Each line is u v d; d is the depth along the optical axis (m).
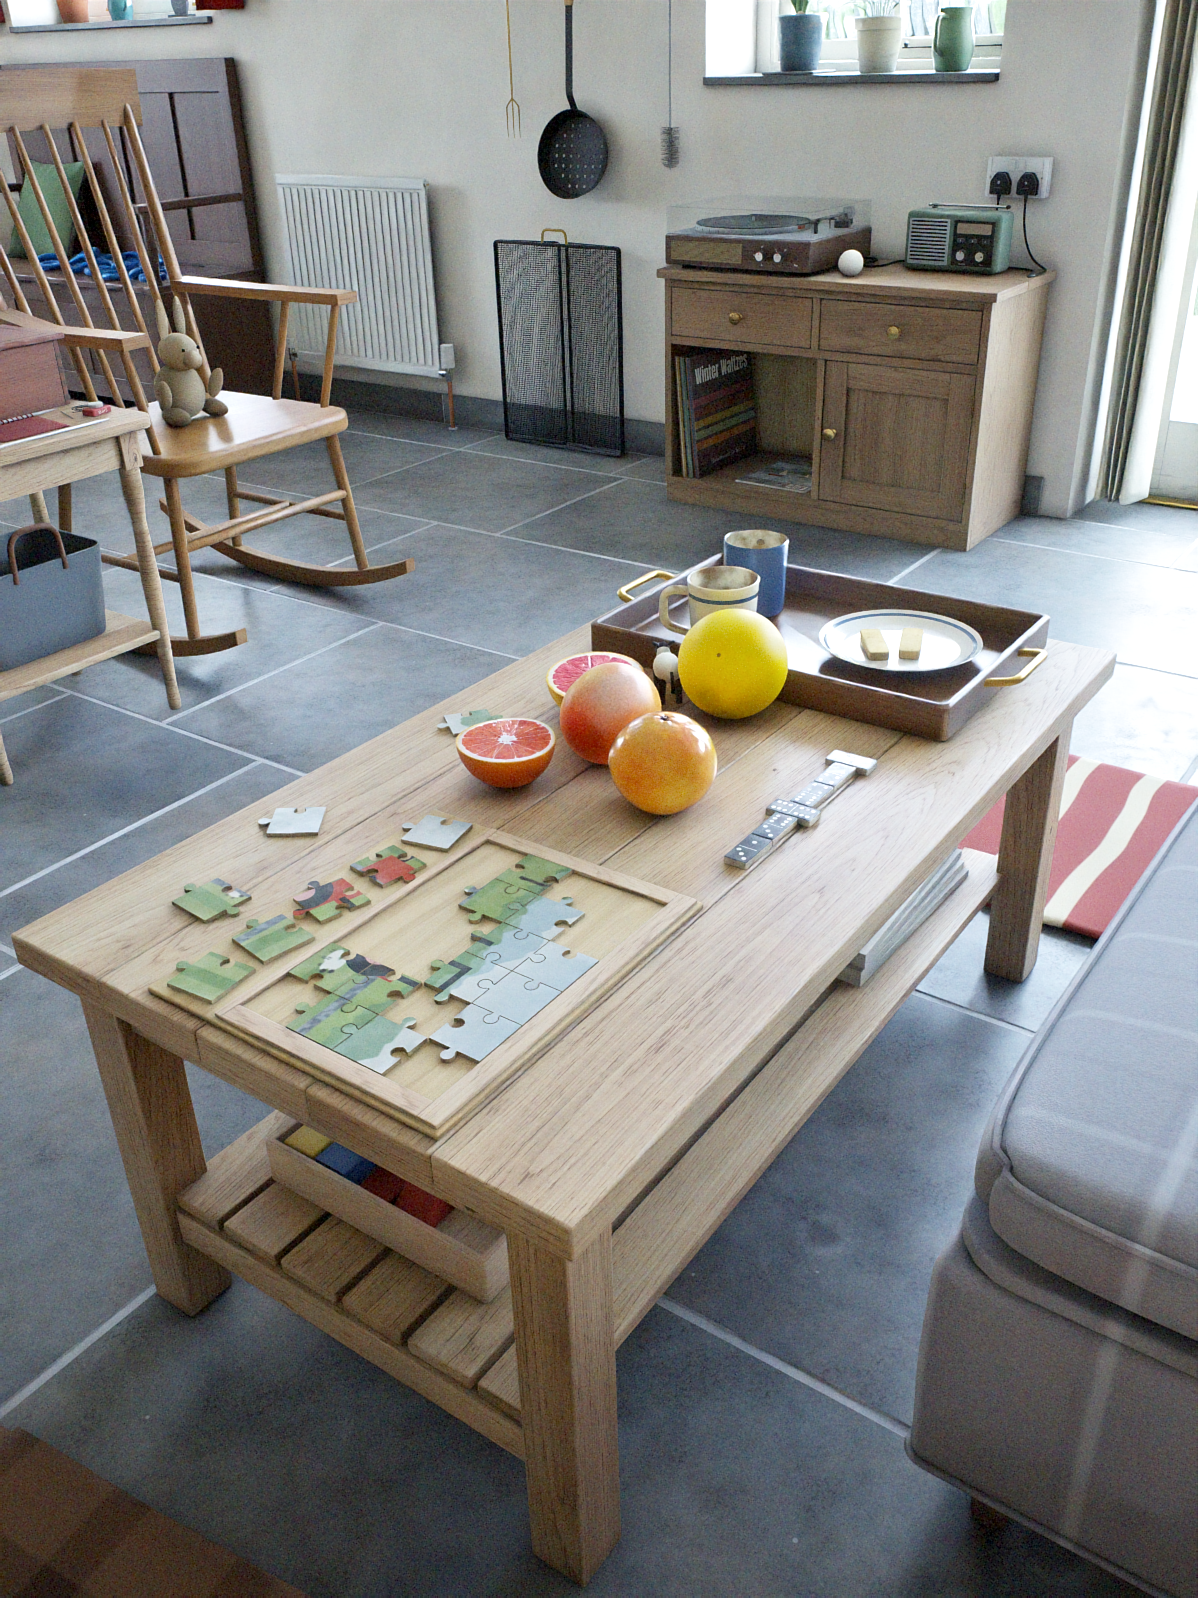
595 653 1.541
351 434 4.522
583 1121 0.947
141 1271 1.424
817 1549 1.141
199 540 2.735
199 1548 1.133
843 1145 1.556
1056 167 3.201
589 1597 1.111
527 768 1.333
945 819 1.298
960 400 3.174
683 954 1.118
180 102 4.678
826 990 1.557
